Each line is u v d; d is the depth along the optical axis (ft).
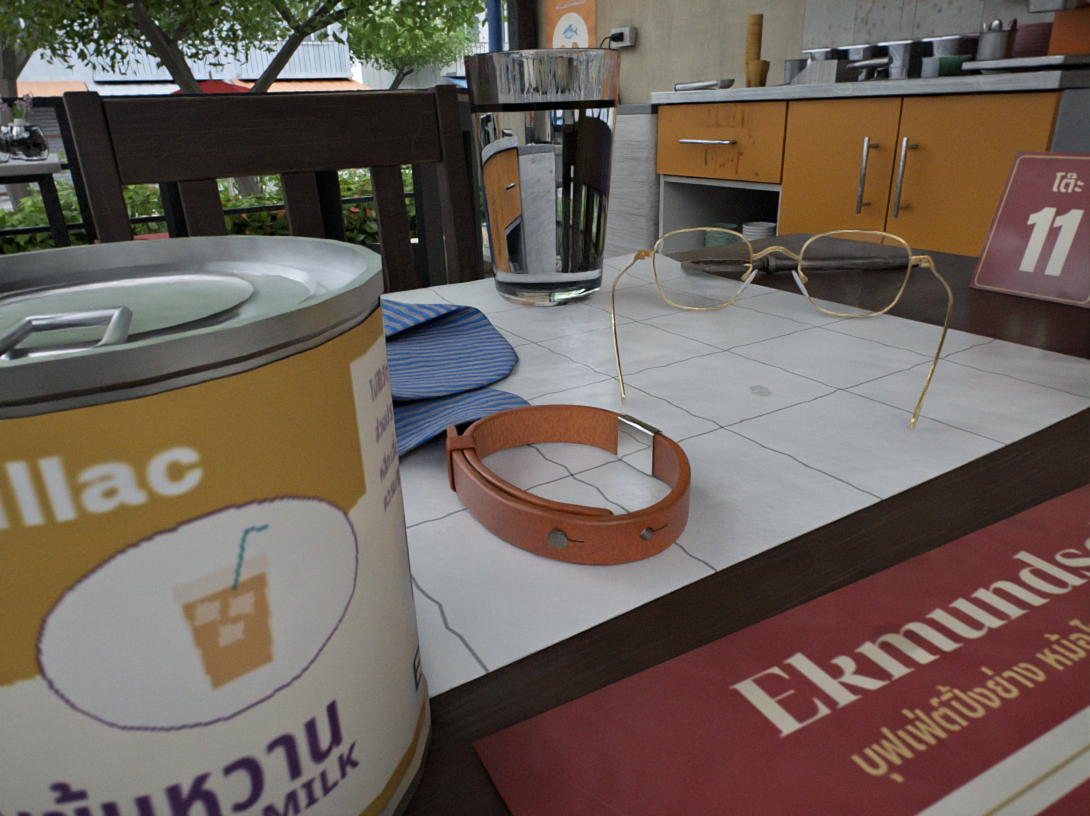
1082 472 0.686
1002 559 0.555
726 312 1.237
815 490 0.666
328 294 0.279
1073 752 0.394
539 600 0.531
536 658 0.480
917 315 1.191
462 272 3.106
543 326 1.196
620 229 8.350
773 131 6.329
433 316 1.130
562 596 0.535
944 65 5.425
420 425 0.808
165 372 0.229
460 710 0.440
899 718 0.419
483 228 12.052
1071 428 0.775
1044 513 0.613
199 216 2.564
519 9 12.051
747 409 0.846
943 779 0.381
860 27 7.591
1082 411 0.815
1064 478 0.677
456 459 0.652
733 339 1.096
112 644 0.249
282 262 0.416
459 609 0.525
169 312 0.316
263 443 0.260
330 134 2.734
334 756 0.320
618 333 1.145
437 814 0.376
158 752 0.269
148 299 0.341
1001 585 0.527
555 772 0.391
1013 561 0.553
